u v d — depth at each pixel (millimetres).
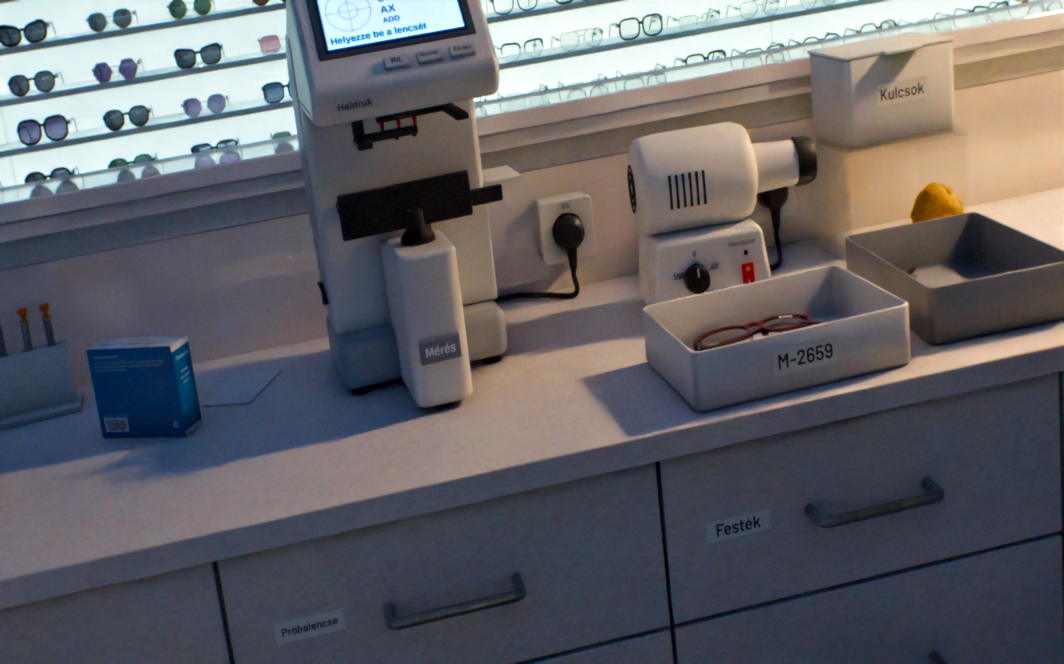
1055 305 1380
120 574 1198
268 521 1213
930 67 1643
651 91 1713
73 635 1217
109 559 1193
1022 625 1407
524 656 1306
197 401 1469
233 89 3981
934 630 1388
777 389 1307
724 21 4112
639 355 1478
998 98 1824
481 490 1245
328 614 1259
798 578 1345
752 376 1298
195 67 3795
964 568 1379
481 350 1510
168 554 1202
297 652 1261
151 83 3934
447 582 1275
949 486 1355
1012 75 1821
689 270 1529
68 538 1240
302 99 1397
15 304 1639
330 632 1263
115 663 1230
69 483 1370
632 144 1564
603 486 1284
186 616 1233
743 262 1542
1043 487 1376
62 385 1587
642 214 1545
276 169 1645
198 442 1426
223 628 1243
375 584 1262
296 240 1686
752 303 1465
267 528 1214
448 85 1329
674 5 4176
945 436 1342
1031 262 1476
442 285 1376
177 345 1435
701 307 1453
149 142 3968
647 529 1302
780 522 1328
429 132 1483
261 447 1385
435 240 1409
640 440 1265
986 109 1824
